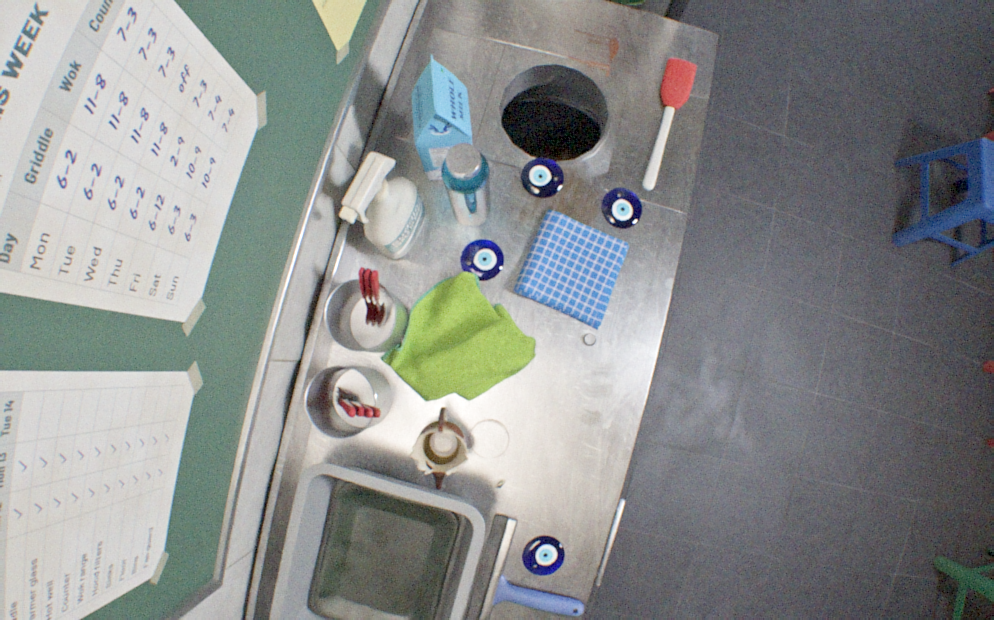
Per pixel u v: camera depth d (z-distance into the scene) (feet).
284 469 2.570
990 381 5.769
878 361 5.787
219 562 1.955
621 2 3.554
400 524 2.757
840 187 5.952
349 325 2.884
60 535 1.013
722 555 5.612
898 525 5.627
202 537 1.802
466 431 2.865
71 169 0.862
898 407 5.743
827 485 5.672
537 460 2.854
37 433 0.912
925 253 5.896
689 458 5.699
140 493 1.352
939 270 5.881
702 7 6.129
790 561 5.602
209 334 1.594
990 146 4.497
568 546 2.818
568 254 2.921
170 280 1.313
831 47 6.110
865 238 5.903
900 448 5.704
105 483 1.180
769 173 5.956
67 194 0.871
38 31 0.666
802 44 6.106
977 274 5.882
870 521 5.634
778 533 5.630
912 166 5.988
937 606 5.530
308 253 2.371
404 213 2.517
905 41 6.145
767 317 5.822
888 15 6.176
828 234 5.904
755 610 5.557
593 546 2.818
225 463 1.901
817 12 6.153
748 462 5.695
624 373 2.891
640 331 2.909
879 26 6.156
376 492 2.736
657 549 5.620
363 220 2.214
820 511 5.648
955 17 6.210
